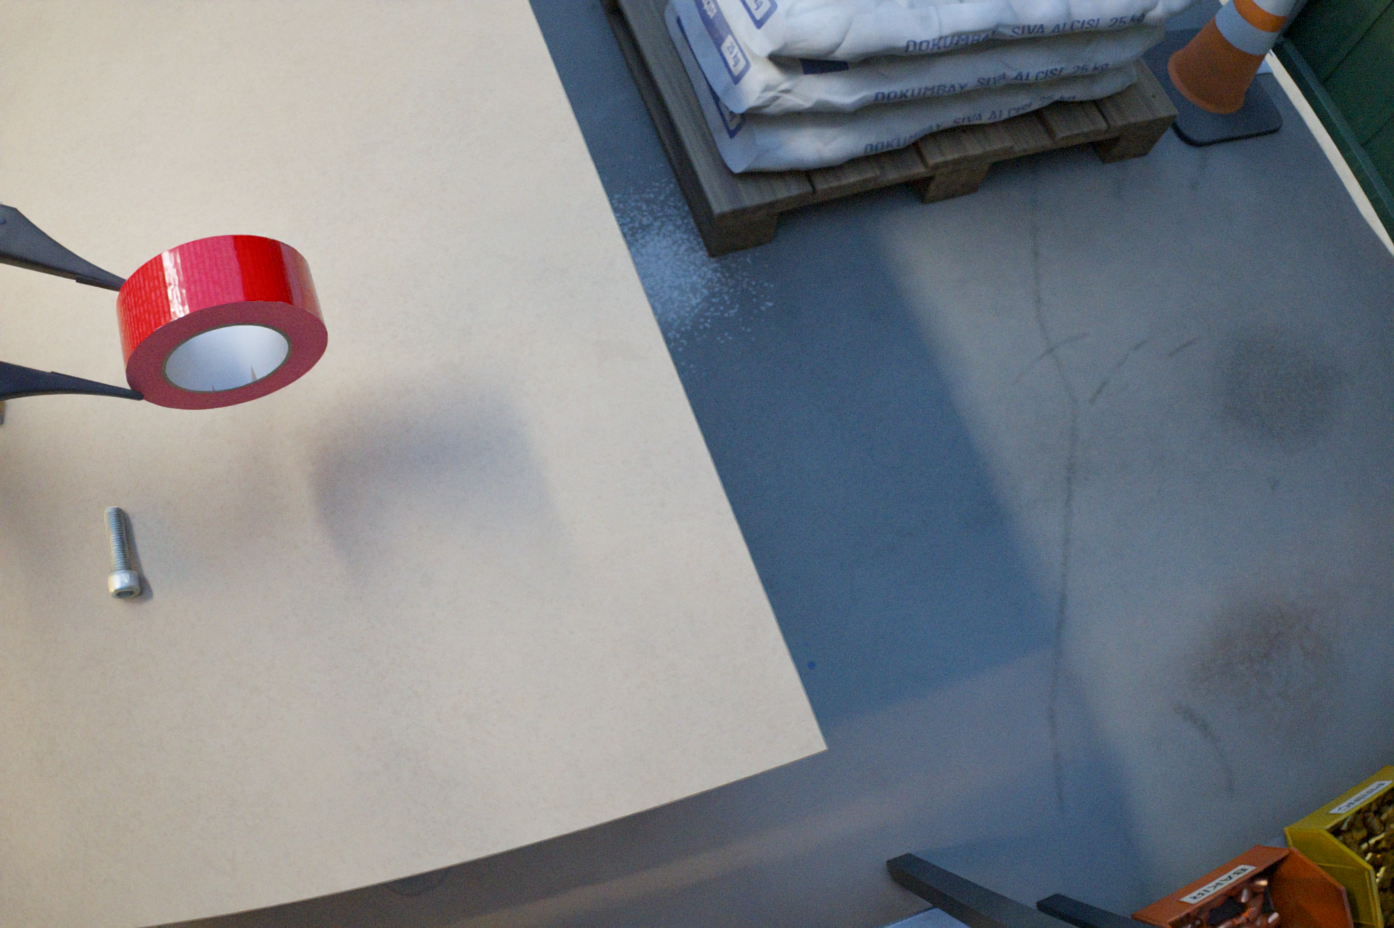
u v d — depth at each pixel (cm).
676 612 68.3
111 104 78.6
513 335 73.5
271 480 69.4
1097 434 148.8
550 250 75.6
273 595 67.1
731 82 128.5
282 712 64.7
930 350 151.3
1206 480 147.5
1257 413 151.4
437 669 66.3
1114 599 141.4
